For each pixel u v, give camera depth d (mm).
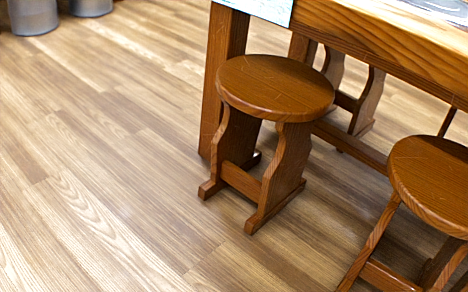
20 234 1059
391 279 932
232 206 1255
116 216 1166
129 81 1808
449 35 698
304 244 1159
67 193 1213
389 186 1411
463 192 750
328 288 1040
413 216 1295
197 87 1824
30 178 1243
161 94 1743
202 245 1119
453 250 815
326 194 1344
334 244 1169
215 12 1086
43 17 2111
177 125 1570
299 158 1156
